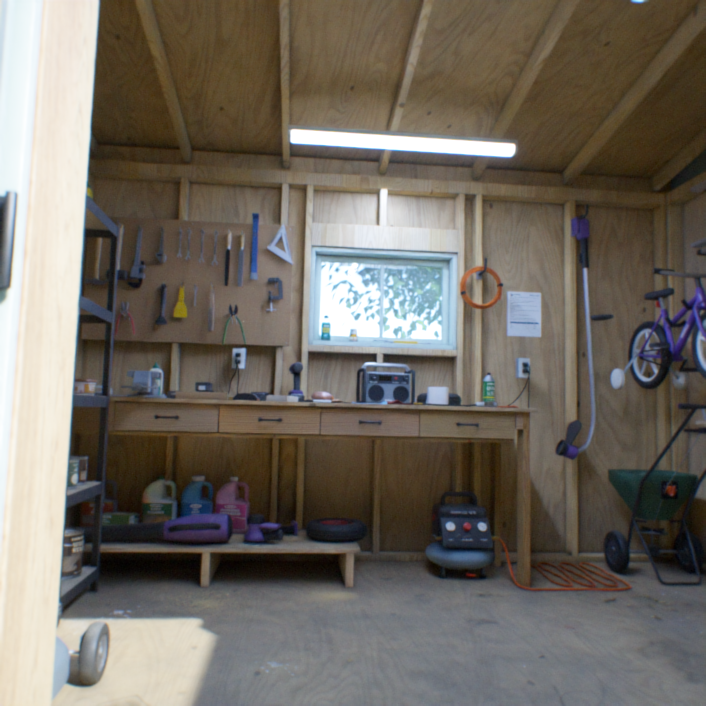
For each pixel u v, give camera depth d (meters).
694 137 3.755
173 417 3.089
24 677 0.643
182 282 3.733
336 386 3.877
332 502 3.811
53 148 0.671
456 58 3.128
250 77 3.281
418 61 3.152
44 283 0.659
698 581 3.368
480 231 3.959
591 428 3.763
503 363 3.988
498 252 4.051
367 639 2.427
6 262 0.581
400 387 3.630
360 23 2.913
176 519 3.186
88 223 3.019
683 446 3.916
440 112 3.549
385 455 3.867
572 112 3.536
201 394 3.176
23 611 0.635
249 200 3.931
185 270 3.741
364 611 2.770
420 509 3.857
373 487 3.778
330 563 3.637
